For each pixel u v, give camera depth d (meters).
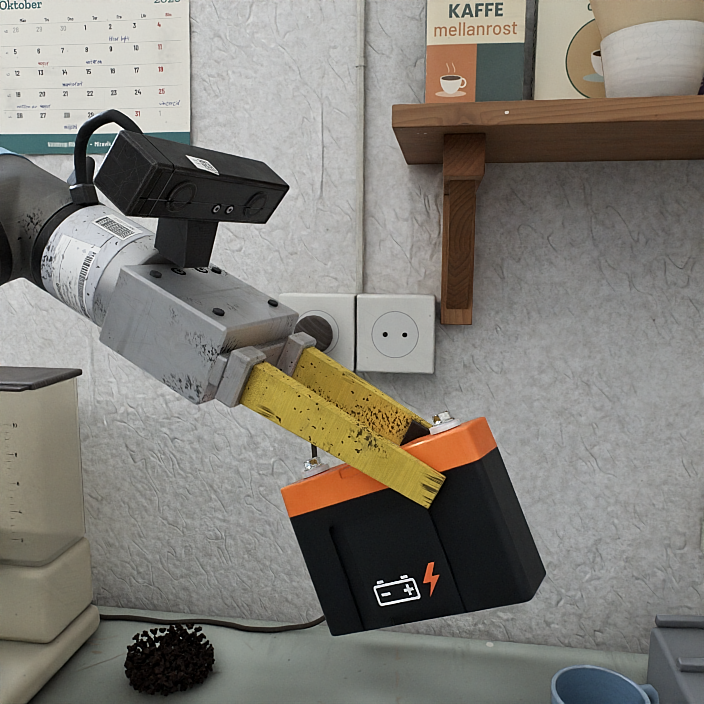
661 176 0.662
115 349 0.335
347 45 0.689
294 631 0.764
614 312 0.688
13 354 0.800
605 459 0.711
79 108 0.741
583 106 0.480
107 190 0.292
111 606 0.831
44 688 0.661
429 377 0.727
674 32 0.485
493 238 0.696
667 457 0.701
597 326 0.693
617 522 0.719
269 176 0.378
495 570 0.287
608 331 0.692
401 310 0.681
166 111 0.724
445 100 0.596
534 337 0.704
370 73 0.690
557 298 0.695
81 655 0.716
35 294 0.784
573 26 0.596
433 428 0.306
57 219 0.357
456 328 0.715
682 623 0.641
